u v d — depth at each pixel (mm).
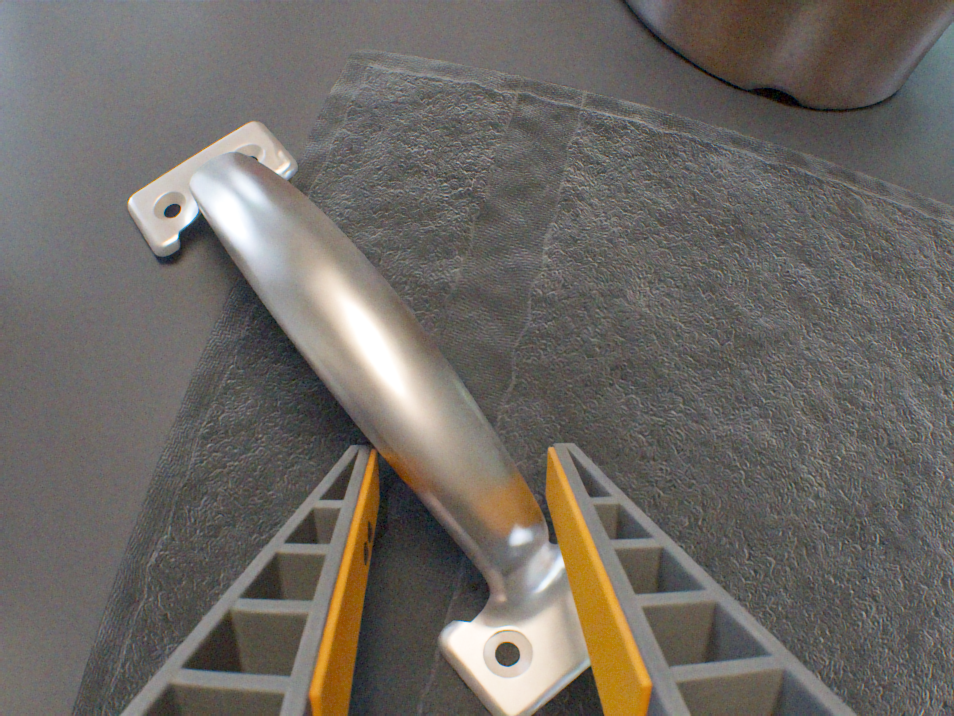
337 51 207
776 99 206
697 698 65
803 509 149
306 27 212
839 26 169
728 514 148
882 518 148
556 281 170
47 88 202
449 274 170
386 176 182
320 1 218
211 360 159
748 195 184
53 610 136
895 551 145
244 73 203
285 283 122
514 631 134
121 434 154
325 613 75
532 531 121
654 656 68
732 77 203
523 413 156
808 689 61
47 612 136
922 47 180
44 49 210
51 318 166
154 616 134
